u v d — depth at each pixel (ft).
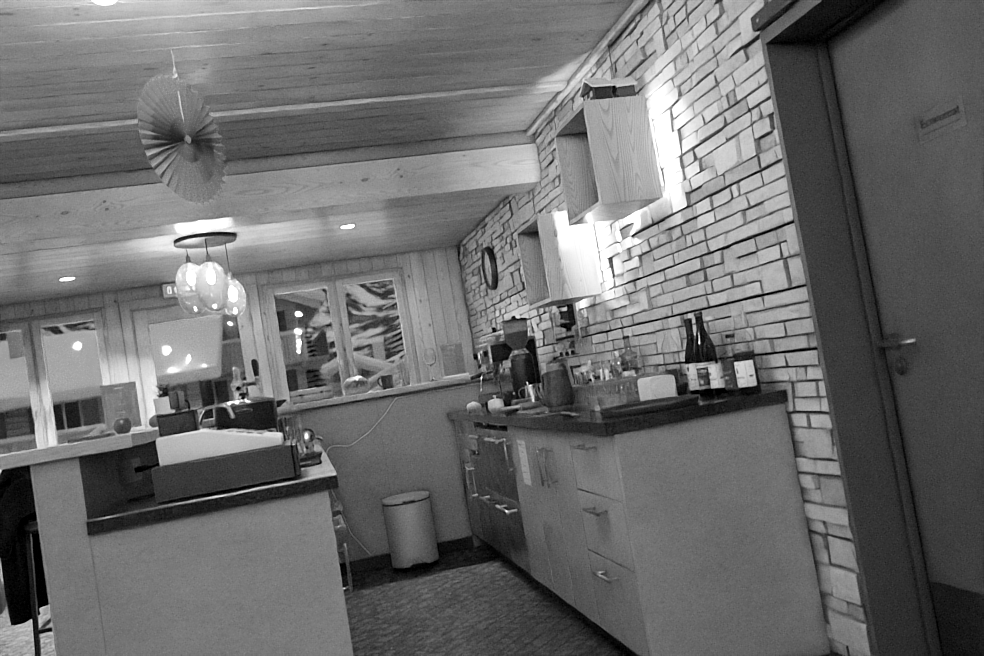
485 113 15.886
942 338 8.343
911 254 8.579
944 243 8.135
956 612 8.716
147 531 8.305
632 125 11.849
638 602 9.484
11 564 13.891
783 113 9.185
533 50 13.101
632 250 13.582
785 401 9.897
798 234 9.149
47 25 9.785
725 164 10.428
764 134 9.553
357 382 19.152
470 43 12.406
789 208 9.255
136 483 10.770
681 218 11.777
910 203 8.487
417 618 14.097
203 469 8.664
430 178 16.953
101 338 23.935
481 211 21.461
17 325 23.497
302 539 8.611
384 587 16.690
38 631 14.060
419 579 16.880
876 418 9.119
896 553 9.036
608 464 9.756
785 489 9.809
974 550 8.353
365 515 18.632
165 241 18.816
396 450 18.894
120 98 12.280
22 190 15.347
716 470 9.645
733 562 9.596
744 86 9.783
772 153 9.408
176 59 11.277
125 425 10.577
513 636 12.312
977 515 8.247
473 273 24.835
